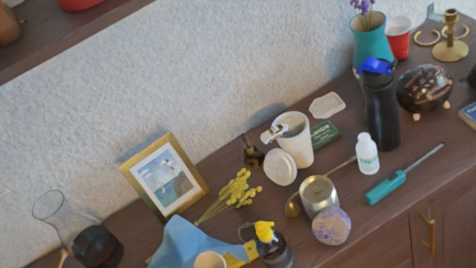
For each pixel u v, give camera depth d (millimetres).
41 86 973
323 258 968
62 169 1114
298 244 1008
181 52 1073
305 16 1173
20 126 1003
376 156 1036
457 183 1050
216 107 1215
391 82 952
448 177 1004
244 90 1224
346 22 1246
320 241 996
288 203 1044
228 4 1056
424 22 1383
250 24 1114
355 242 973
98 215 1249
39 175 1095
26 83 955
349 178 1080
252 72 1201
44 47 709
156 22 1004
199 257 925
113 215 1237
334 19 1221
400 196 1009
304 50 1237
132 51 1018
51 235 1216
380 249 1071
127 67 1034
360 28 1144
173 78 1104
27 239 1189
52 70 963
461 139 1057
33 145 1043
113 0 744
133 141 1159
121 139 1139
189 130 1219
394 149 1093
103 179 1186
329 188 996
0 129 987
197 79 1137
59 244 1246
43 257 1248
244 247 1022
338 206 1020
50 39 720
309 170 1132
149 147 1073
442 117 1114
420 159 1031
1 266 1202
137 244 1147
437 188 996
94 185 1184
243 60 1166
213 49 1108
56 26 745
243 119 1282
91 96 1036
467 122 1079
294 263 981
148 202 1117
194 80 1134
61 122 1041
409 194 1005
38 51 708
